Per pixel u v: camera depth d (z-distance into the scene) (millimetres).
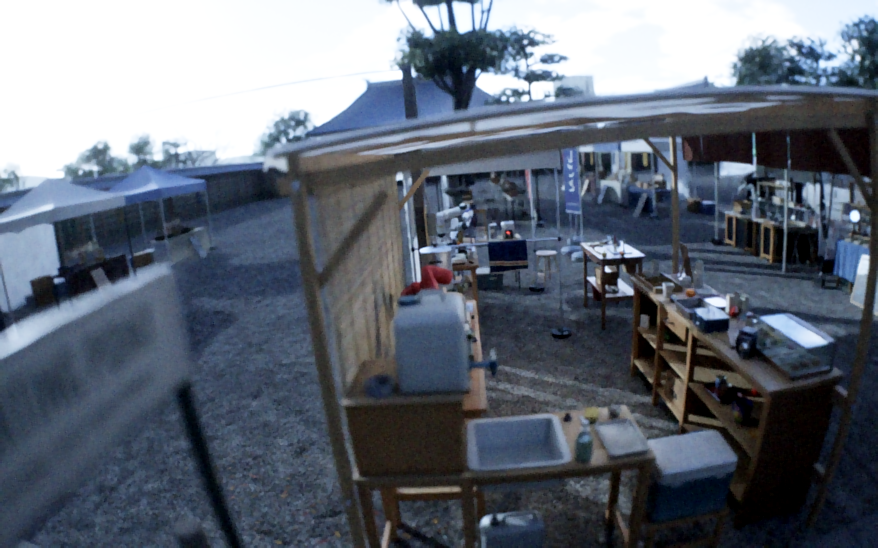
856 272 4815
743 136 2672
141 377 682
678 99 1452
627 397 3680
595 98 1454
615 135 1534
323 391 1768
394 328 1815
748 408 2225
